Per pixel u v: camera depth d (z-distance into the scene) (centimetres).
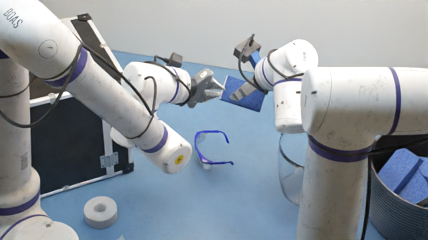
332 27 242.2
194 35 256.1
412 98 115.5
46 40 127.1
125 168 216.3
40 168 201.1
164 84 179.0
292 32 246.7
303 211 131.8
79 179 211.1
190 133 234.0
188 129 235.5
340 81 115.7
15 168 158.4
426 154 211.2
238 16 246.8
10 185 160.6
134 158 223.7
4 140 152.2
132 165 217.1
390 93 115.4
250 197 213.0
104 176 214.9
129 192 212.4
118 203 208.8
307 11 240.0
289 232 203.2
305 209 130.9
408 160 192.7
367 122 116.4
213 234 201.3
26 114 152.9
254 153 227.9
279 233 202.7
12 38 126.2
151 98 178.7
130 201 209.6
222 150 228.3
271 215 207.8
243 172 221.0
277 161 225.5
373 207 201.0
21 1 128.7
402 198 185.1
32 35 125.7
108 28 262.1
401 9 232.7
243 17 246.7
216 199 211.7
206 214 207.0
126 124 157.8
